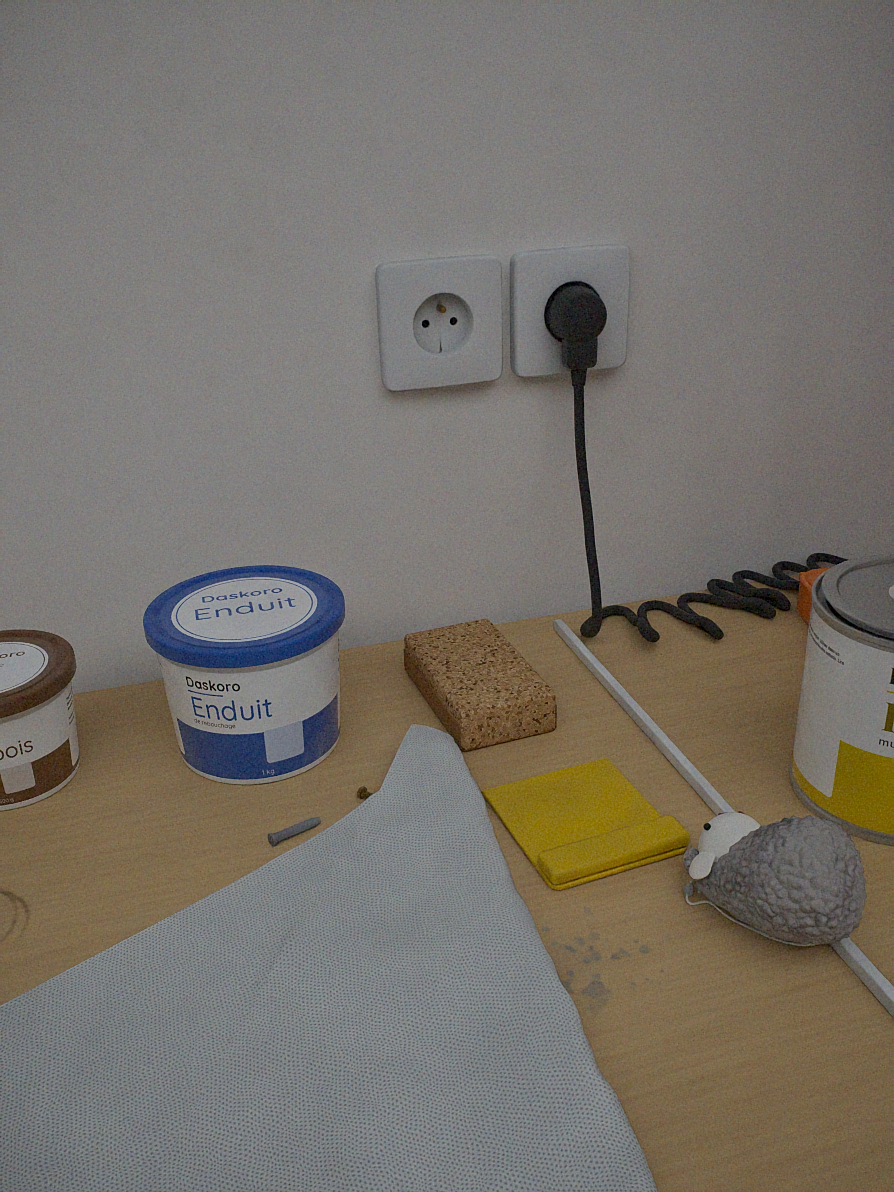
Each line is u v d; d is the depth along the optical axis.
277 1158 0.421
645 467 0.816
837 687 0.565
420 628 0.818
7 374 0.665
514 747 0.670
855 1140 0.423
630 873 0.564
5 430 0.678
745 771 0.640
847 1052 0.460
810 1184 0.408
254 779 0.641
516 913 0.520
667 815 0.586
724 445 0.827
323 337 0.709
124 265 0.658
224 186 0.656
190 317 0.681
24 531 0.707
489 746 0.672
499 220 0.710
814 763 0.595
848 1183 0.407
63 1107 0.446
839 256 0.789
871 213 0.783
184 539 0.739
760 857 0.500
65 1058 0.469
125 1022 0.485
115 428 0.696
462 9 0.653
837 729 0.572
